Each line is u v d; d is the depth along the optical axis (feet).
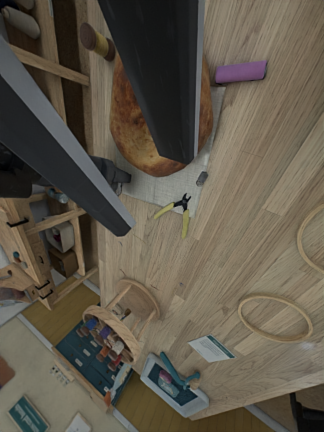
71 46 3.963
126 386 6.497
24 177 0.641
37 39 3.443
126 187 1.348
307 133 0.707
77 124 4.944
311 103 0.664
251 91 0.734
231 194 0.971
